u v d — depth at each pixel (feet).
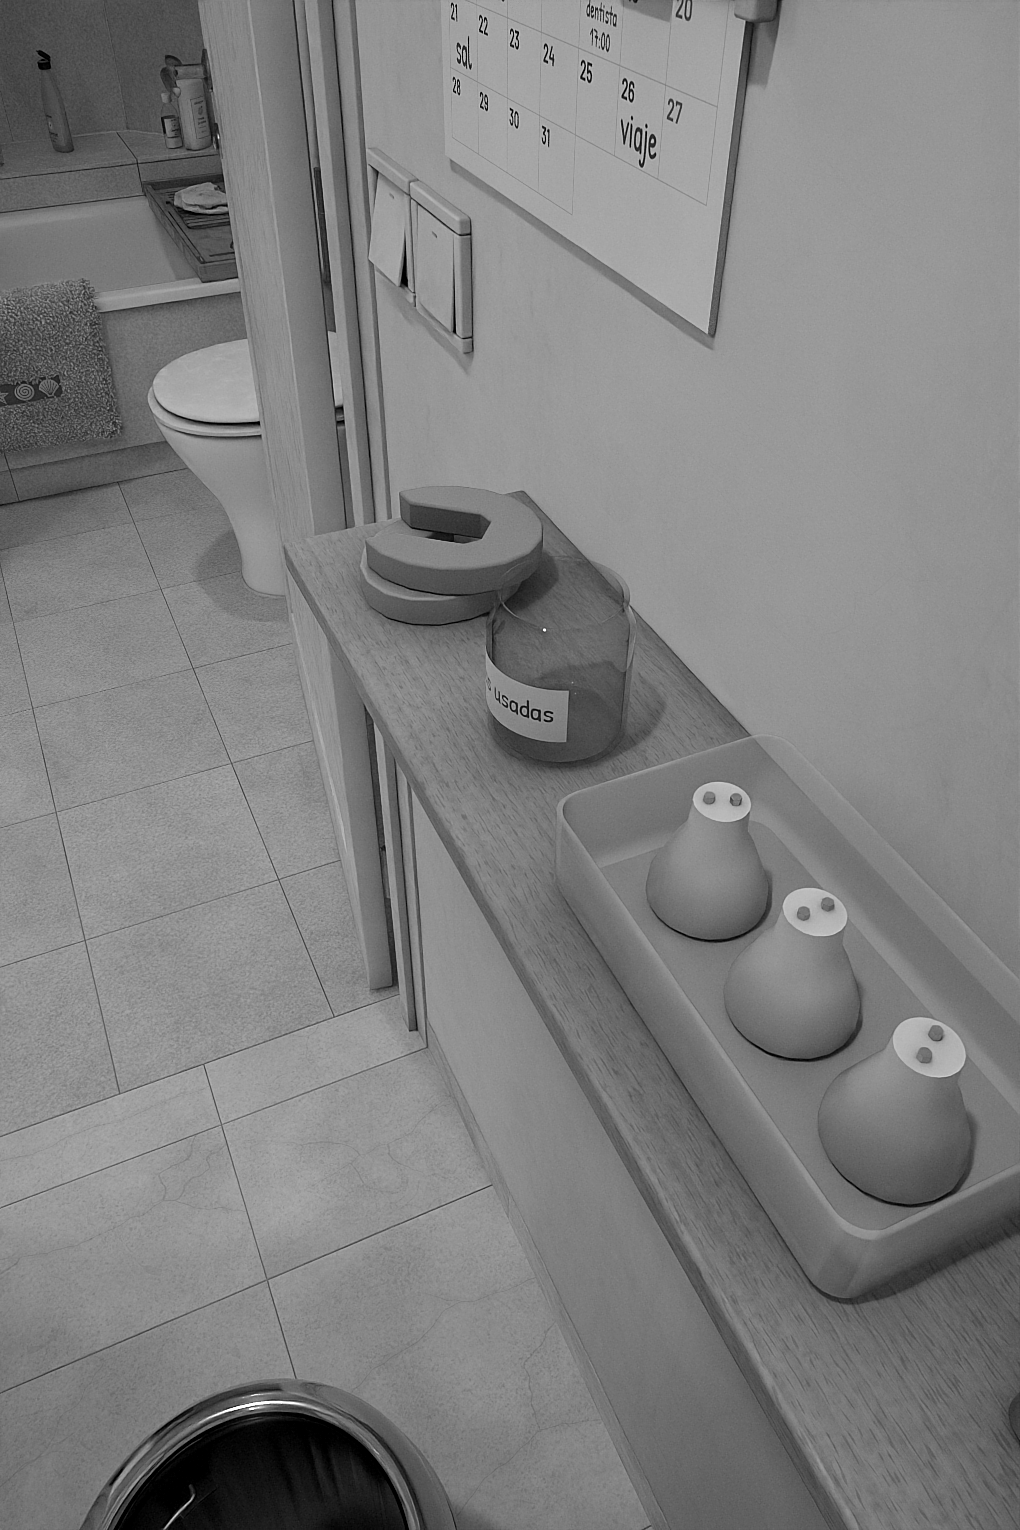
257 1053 5.201
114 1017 5.344
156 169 9.876
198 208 9.210
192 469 7.178
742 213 1.503
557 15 1.763
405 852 4.465
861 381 1.381
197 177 9.944
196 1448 2.604
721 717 1.866
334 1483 2.878
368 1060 5.175
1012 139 1.096
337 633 2.038
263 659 7.388
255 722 6.922
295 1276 4.455
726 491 1.718
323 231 3.169
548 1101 3.591
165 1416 4.086
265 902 5.866
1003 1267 1.202
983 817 1.393
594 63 1.704
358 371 3.216
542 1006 1.473
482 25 1.998
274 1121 4.948
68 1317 4.339
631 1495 3.907
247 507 7.357
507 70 1.959
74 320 8.042
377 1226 4.604
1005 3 1.063
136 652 7.440
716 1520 3.172
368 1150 4.849
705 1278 1.198
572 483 2.203
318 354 3.415
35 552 8.332
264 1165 4.797
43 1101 5.018
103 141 10.155
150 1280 4.442
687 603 1.919
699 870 1.468
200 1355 4.239
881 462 1.388
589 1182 3.416
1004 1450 1.075
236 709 7.013
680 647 1.984
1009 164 1.107
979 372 1.211
